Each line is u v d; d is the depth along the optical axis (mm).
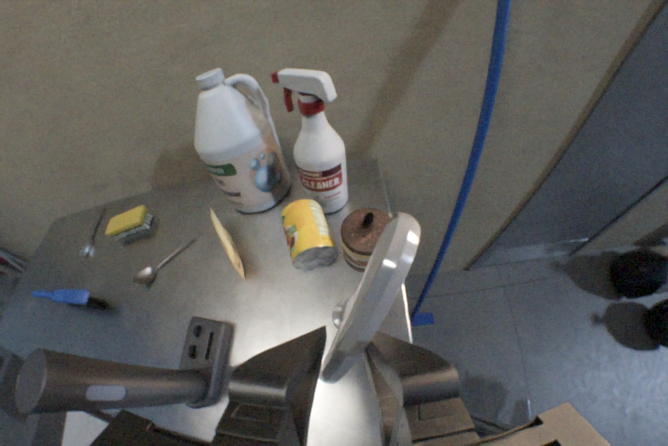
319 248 334
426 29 288
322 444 241
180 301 371
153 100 361
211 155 326
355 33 305
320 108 285
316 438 246
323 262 376
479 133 384
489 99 326
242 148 331
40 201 532
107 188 561
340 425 255
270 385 59
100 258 448
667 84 212
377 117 466
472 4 232
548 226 877
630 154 430
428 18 270
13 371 898
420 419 50
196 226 467
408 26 288
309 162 338
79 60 225
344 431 250
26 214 579
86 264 442
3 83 182
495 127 462
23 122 270
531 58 291
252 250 420
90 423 247
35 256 496
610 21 172
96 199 595
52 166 418
